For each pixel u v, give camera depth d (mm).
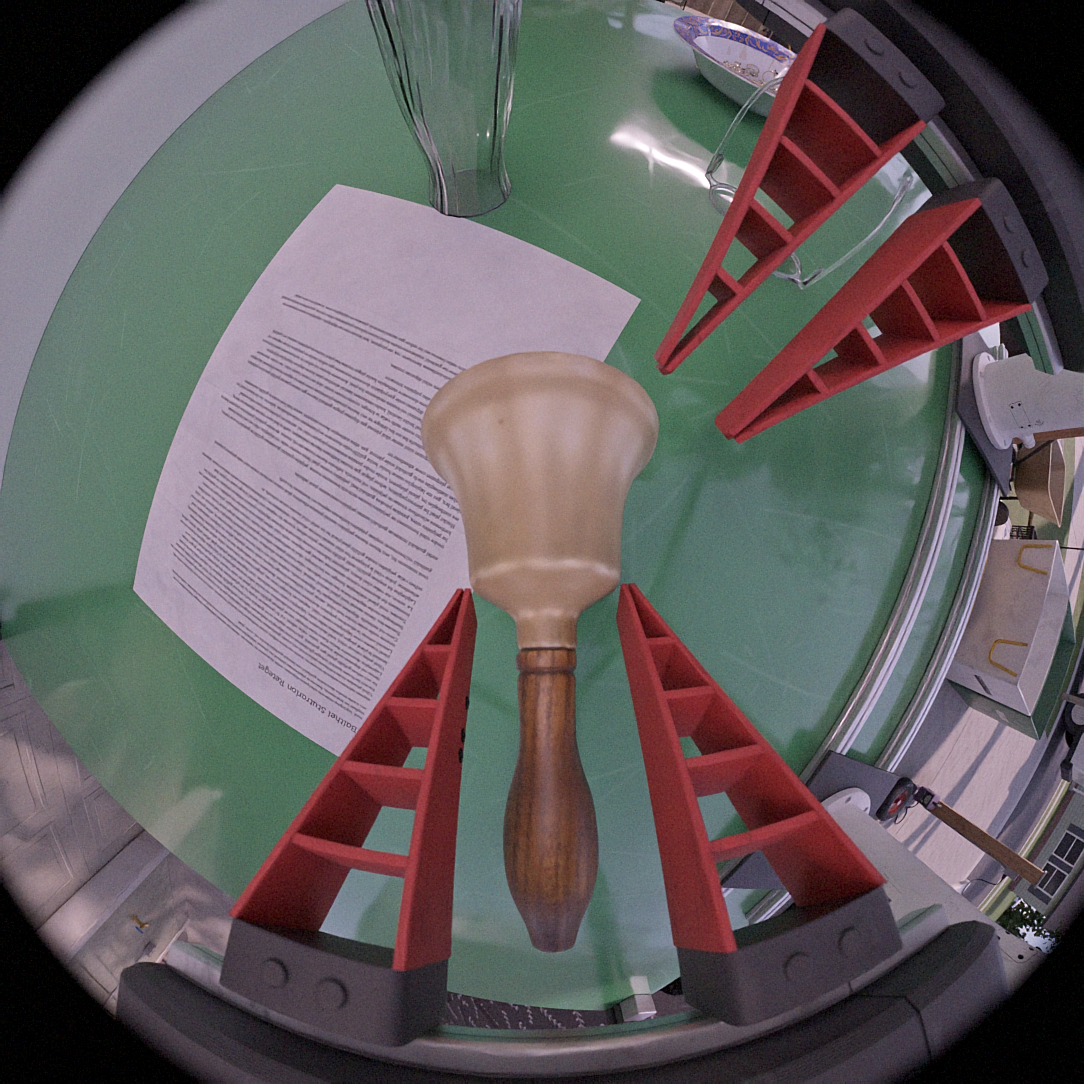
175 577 213
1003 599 884
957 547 272
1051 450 805
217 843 228
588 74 207
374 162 203
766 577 250
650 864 262
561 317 227
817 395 64
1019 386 180
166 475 207
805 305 240
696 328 71
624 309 229
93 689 205
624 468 106
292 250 204
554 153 215
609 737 248
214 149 175
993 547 1015
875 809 257
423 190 210
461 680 82
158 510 208
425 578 231
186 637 217
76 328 174
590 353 230
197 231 189
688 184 225
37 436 176
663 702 67
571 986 275
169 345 198
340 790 52
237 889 233
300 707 229
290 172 195
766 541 248
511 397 91
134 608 210
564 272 224
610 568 95
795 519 249
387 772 53
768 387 70
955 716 1400
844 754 249
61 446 186
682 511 241
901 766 1364
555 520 90
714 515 243
